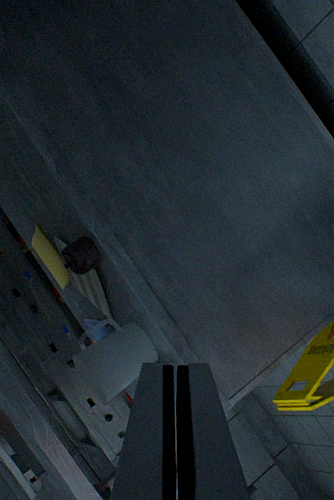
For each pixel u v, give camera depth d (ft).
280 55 6.461
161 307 4.826
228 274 5.098
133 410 0.323
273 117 5.624
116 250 4.814
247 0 6.390
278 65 5.783
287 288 5.250
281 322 5.156
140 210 4.974
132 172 5.029
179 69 5.414
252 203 5.333
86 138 4.966
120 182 4.974
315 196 5.570
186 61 5.458
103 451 10.399
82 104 5.025
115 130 5.068
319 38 5.911
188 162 5.221
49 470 4.446
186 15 5.581
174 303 4.883
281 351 5.092
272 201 5.405
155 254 4.928
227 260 5.125
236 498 0.255
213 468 0.276
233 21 5.742
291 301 5.234
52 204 5.220
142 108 5.199
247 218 5.282
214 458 0.283
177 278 4.941
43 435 3.872
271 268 5.245
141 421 0.313
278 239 5.334
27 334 10.408
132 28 5.356
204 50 5.551
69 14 5.184
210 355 4.879
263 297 5.155
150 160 5.108
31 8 5.079
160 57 5.379
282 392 6.414
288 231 5.387
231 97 5.524
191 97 5.385
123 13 5.364
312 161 5.652
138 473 0.271
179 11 5.566
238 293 5.087
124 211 4.927
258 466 11.286
